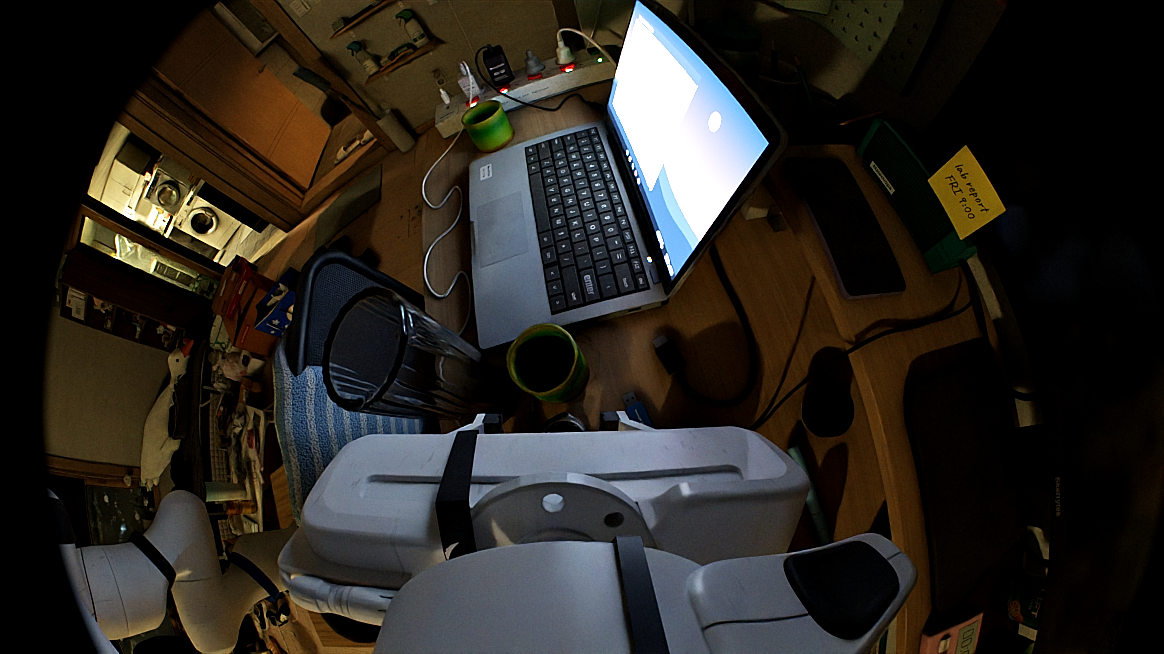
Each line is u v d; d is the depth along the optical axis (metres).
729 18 0.369
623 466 0.129
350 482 0.102
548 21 1.009
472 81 0.380
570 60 0.394
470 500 0.107
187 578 0.168
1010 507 0.168
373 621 0.070
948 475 0.190
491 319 0.369
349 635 0.213
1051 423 0.090
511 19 0.943
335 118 1.797
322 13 0.416
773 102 0.344
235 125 0.688
